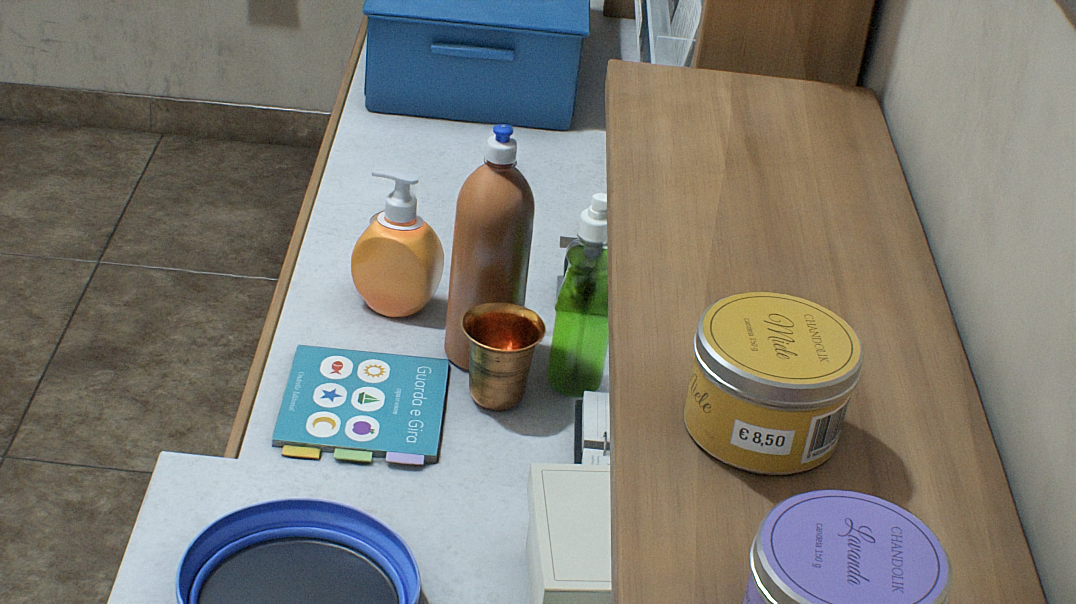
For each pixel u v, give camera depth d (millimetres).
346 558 1206
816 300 848
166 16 3450
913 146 987
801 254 888
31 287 3032
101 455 2635
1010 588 666
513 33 2034
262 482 1276
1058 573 664
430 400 1572
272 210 3367
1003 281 783
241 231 3283
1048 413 699
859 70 1126
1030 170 757
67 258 3132
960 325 850
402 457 1493
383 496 1277
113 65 3521
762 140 1004
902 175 983
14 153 3467
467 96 2087
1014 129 788
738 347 704
